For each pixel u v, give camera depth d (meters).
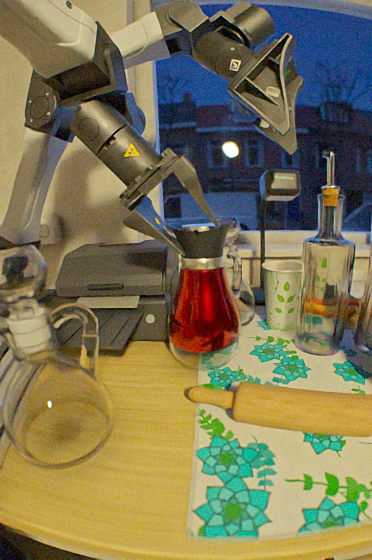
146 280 0.374
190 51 0.307
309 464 0.172
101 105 0.235
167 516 0.144
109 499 0.156
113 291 0.381
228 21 0.246
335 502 0.134
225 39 0.253
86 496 0.157
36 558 0.261
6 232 0.379
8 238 0.382
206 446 0.208
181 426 0.235
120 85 0.224
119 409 0.261
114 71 0.208
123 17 0.503
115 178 0.656
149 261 0.387
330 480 0.153
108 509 0.148
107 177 0.656
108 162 0.265
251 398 0.215
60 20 0.136
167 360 0.357
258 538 0.121
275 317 0.414
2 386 0.232
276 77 0.222
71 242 0.721
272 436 0.210
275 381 0.290
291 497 0.147
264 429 0.220
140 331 0.397
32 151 0.337
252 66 0.217
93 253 0.413
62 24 0.139
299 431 0.200
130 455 0.200
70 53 0.165
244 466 0.182
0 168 0.667
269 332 0.416
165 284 0.371
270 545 0.115
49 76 0.191
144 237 0.789
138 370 0.335
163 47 0.285
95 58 0.182
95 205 0.683
